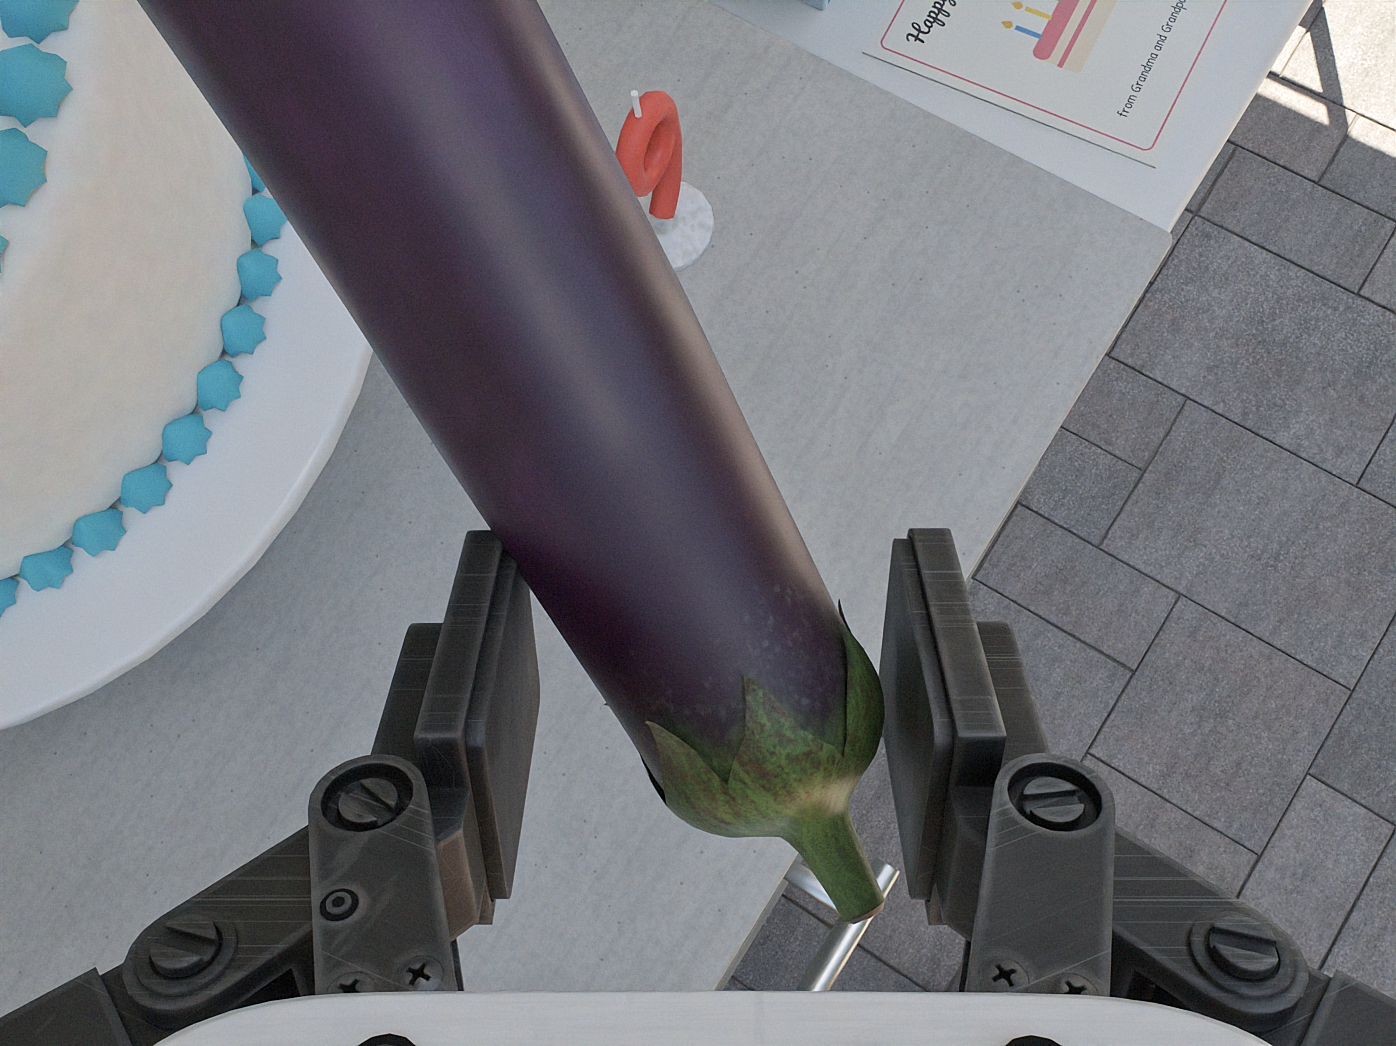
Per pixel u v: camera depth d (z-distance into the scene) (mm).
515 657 158
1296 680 1277
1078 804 128
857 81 483
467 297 148
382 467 471
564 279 148
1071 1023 100
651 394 149
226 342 359
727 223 476
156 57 320
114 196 299
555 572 153
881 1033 99
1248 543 1311
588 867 431
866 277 465
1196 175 640
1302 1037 116
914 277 463
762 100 486
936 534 160
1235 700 1279
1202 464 1334
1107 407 1359
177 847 449
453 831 132
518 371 148
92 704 464
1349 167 1386
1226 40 652
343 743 450
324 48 145
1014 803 130
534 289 147
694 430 151
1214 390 1349
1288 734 1267
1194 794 1265
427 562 461
